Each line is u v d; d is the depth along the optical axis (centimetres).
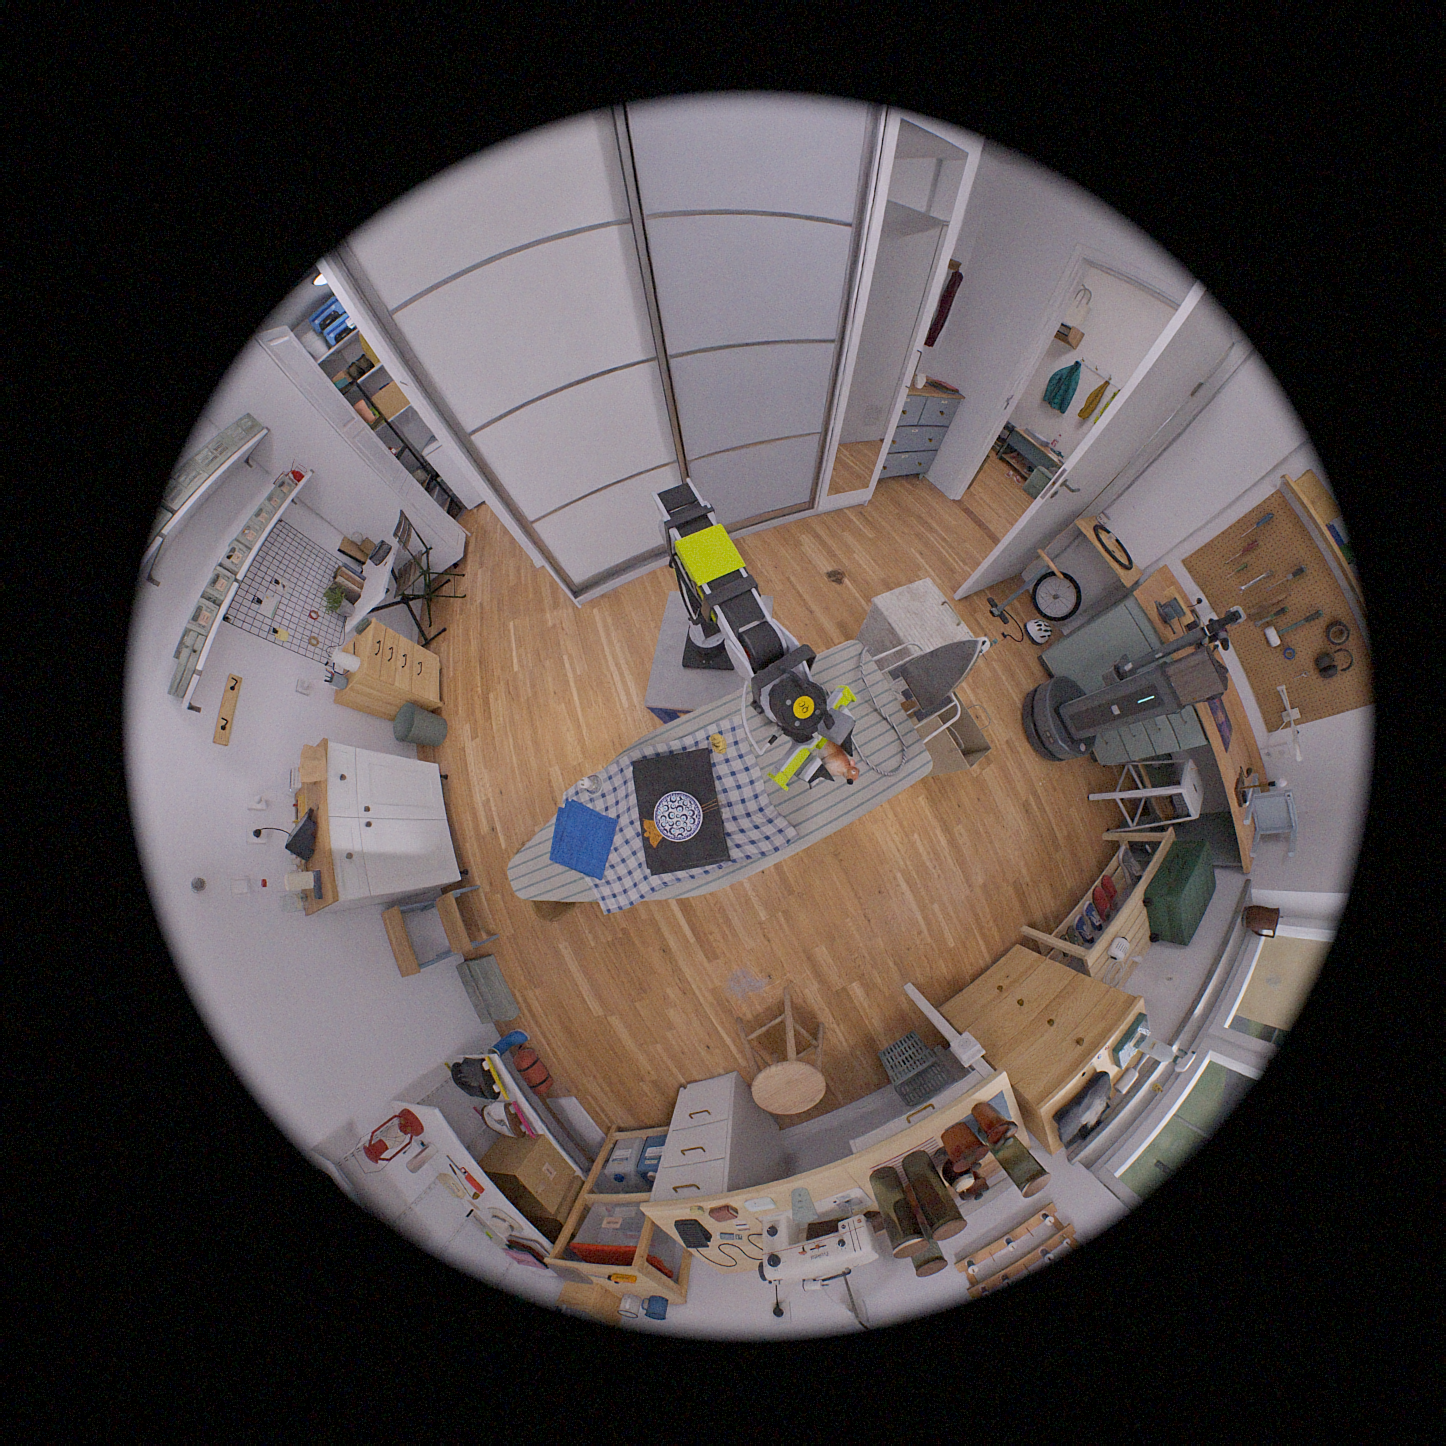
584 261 34.4
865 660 70.0
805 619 173.6
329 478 73.4
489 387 57.4
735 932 127.6
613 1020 111.7
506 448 81.1
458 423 60.6
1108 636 108.8
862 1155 40.7
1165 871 72.8
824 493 177.4
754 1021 113.2
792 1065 73.5
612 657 168.6
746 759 63.7
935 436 171.7
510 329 44.0
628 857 58.1
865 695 67.6
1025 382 100.9
